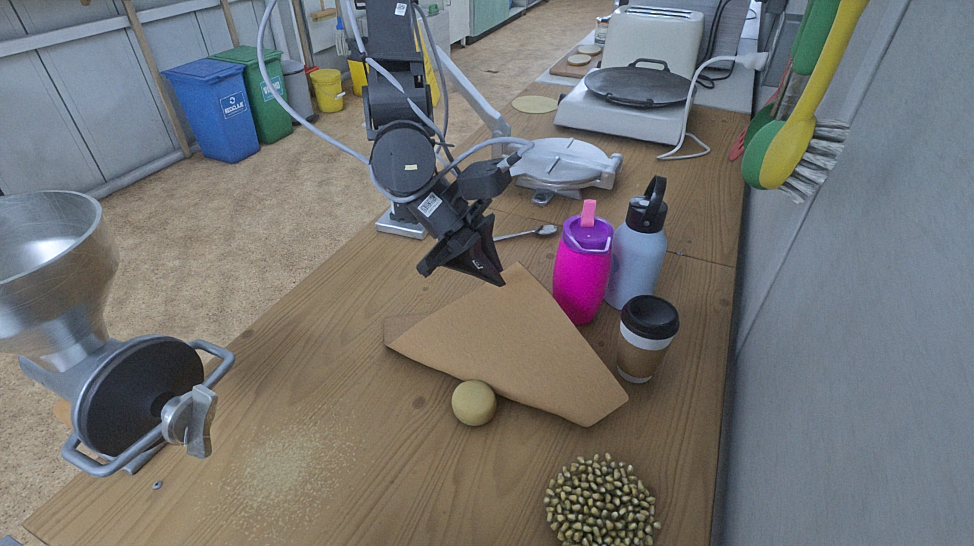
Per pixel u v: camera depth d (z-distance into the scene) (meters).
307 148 3.160
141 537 0.471
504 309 0.611
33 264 0.446
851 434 0.289
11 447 1.513
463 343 0.595
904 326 0.265
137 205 2.615
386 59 0.528
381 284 0.762
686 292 0.751
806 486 0.330
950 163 0.266
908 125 0.334
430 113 0.547
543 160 0.987
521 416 0.579
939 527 0.195
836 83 0.563
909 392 0.243
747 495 0.451
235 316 1.966
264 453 0.540
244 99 2.904
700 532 0.477
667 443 0.552
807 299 0.443
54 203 0.434
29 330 0.362
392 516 0.488
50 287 0.357
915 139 0.317
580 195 0.961
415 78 0.587
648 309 0.568
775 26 1.508
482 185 0.509
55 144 2.450
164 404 0.438
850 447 0.286
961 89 0.277
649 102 1.098
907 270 0.279
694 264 0.805
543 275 0.781
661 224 0.639
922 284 0.259
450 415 0.579
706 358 0.649
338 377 0.622
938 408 0.217
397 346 0.621
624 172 1.051
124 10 2.570
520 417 0.578
